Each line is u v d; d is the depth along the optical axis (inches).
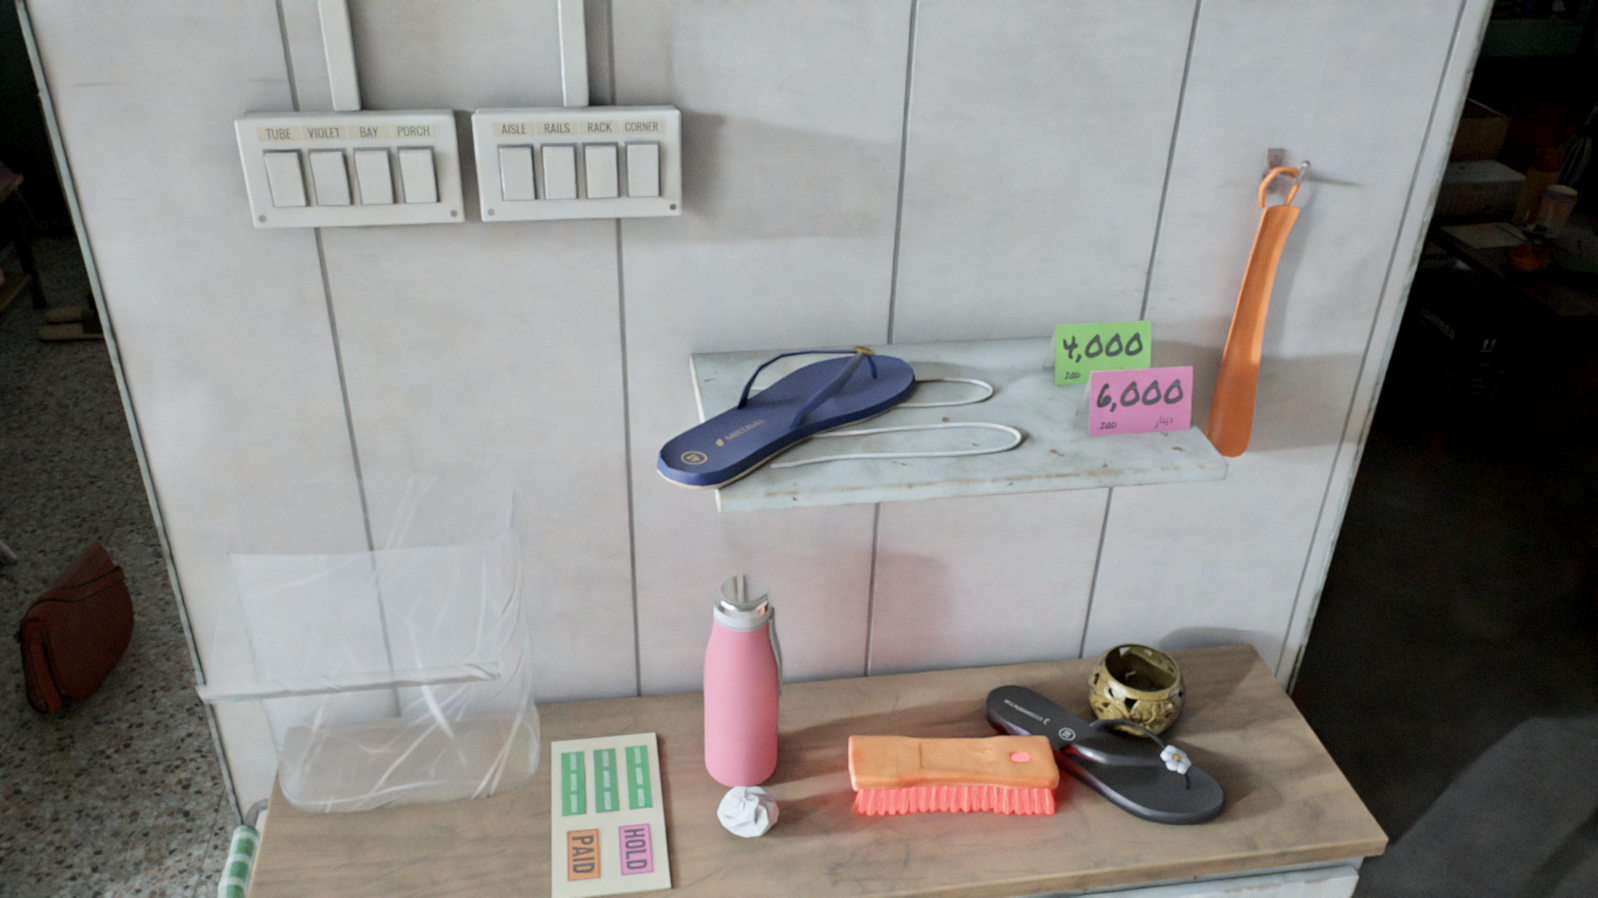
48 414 132.27
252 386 46.00
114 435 129.21
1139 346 47.02
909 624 56.48
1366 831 50.19
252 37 40.16
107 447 127.28
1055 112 45.62
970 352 48.82
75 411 132.94
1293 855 49.52
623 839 48.57
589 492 50.47
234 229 43.08
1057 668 57.77
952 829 49.65
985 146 45.84
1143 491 54.83
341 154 40.92
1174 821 49.90
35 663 93.00
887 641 56.78
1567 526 123.23
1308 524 57.25
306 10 40.02
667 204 43.81
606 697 55.84
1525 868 87.66
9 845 85.43
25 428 129.83
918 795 50.16
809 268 47.14
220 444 46.94
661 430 49.58
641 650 54.84
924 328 49.16
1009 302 49.18
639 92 42.93
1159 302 50.24
